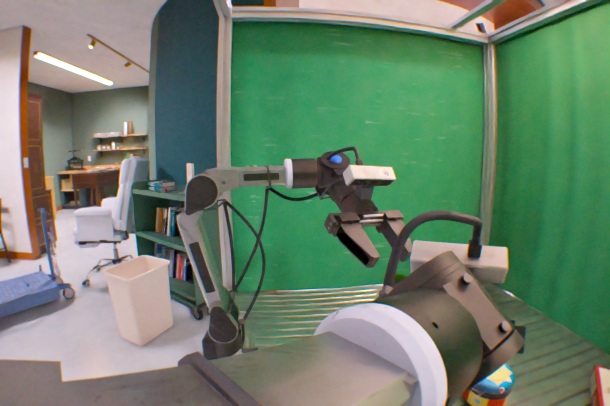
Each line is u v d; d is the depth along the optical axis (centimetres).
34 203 303.7
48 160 551.6
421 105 104.3
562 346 62.4
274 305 97.6
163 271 189.2
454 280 14.6
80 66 435.8
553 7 66.4
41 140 314.2
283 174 56.8
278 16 90.4
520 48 87.2
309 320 88.3
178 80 253.4
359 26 96.9
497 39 93.5
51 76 462.5
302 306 97.0
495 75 101.1
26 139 280.4
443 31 96.6
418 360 8.3
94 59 413.0
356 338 10.0
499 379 47.4
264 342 76.5
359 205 49.9
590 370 51.4
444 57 102.6
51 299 197.4
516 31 83.6
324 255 108.5
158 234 236.2
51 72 439.1
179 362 7.5
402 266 112.9
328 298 103.2
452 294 13.9
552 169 78.9
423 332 9.2
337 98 100.9
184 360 7.3
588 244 65.5
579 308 66.2
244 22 93.6
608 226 59.4
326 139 102.6
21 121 269.7
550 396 47.3
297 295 105.7
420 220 21.4
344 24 95.8
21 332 160.0
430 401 7.8
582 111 66.0
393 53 100.8
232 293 98.2
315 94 100.1
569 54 67.7
